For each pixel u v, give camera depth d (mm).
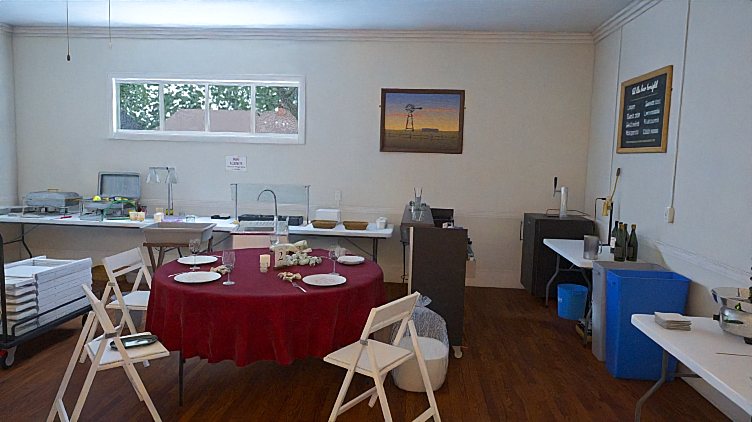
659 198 4195
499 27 5707
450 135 6090
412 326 2940
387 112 6123
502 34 5900
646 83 4487
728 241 3252
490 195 6132
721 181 3350
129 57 6321
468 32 5892
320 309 2921
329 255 4045
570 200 6064
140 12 5522
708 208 3488
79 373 3511
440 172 6153
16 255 6599
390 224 6157
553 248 4966
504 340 4396
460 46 5996
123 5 5272
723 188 3326
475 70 6008
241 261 3728
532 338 4466
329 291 2960
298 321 2878
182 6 5245
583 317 5063
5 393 3197
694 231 3652
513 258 6182
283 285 3085
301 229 5535
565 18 5271
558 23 5470
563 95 5957
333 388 3397
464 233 3781
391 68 6082
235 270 3439
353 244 5865
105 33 6273
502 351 4142
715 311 3364
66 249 6627
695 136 3684
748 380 1958
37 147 6526
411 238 3814
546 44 5918
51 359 3728
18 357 3746
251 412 3052
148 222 5689
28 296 3692
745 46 3153
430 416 2839
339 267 3624
